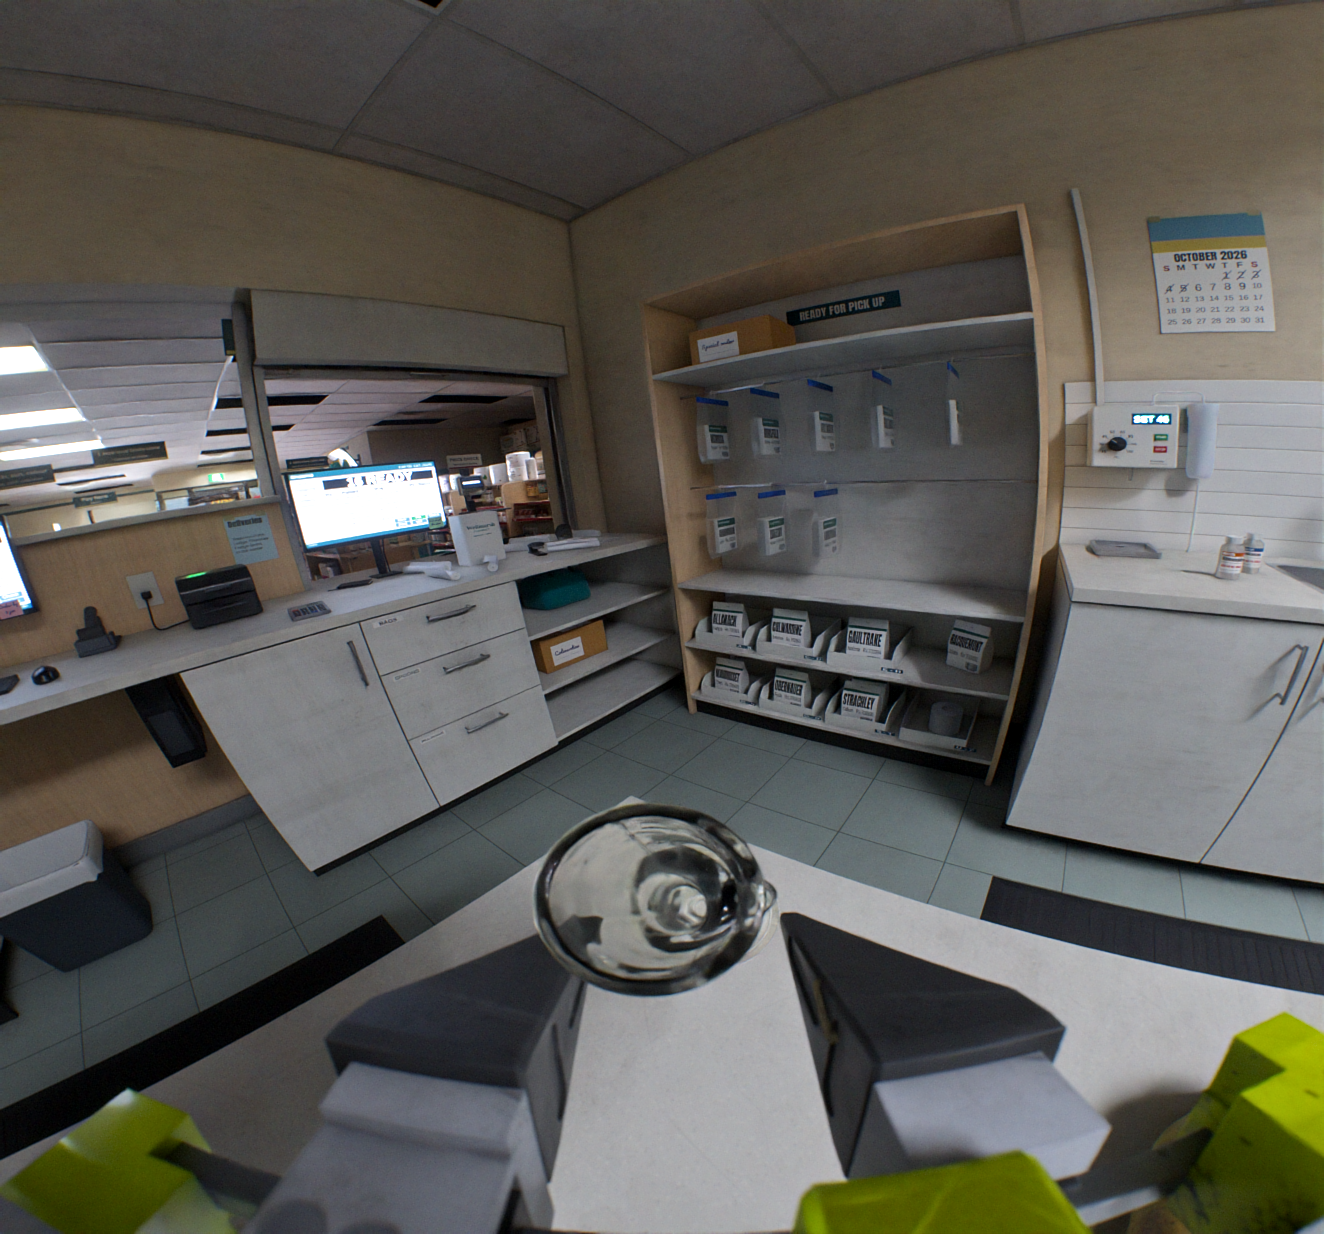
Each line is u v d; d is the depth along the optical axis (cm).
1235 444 90.4
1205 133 59.5
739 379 170.9
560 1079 5.0
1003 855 105.8
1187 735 75.9
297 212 108.4
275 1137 9.6
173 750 89.5
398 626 122.9
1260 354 78.6
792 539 185.4
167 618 115.0
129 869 101.7
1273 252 65.5
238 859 114.9
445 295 157.5
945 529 149.6
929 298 124.4
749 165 135.3
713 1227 7.8
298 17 49.9
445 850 126.9
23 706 57.0
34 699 58.9
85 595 96.2
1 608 72.9
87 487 629.4
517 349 189.4
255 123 82.1
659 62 89.3
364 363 146.8
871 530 165.4
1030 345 113.7
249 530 131.8
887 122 104.0
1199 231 74.1
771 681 191.3
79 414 284.3
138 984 63.9
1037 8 54.5
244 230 99.1
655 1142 11.5
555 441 232.2
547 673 185.4
